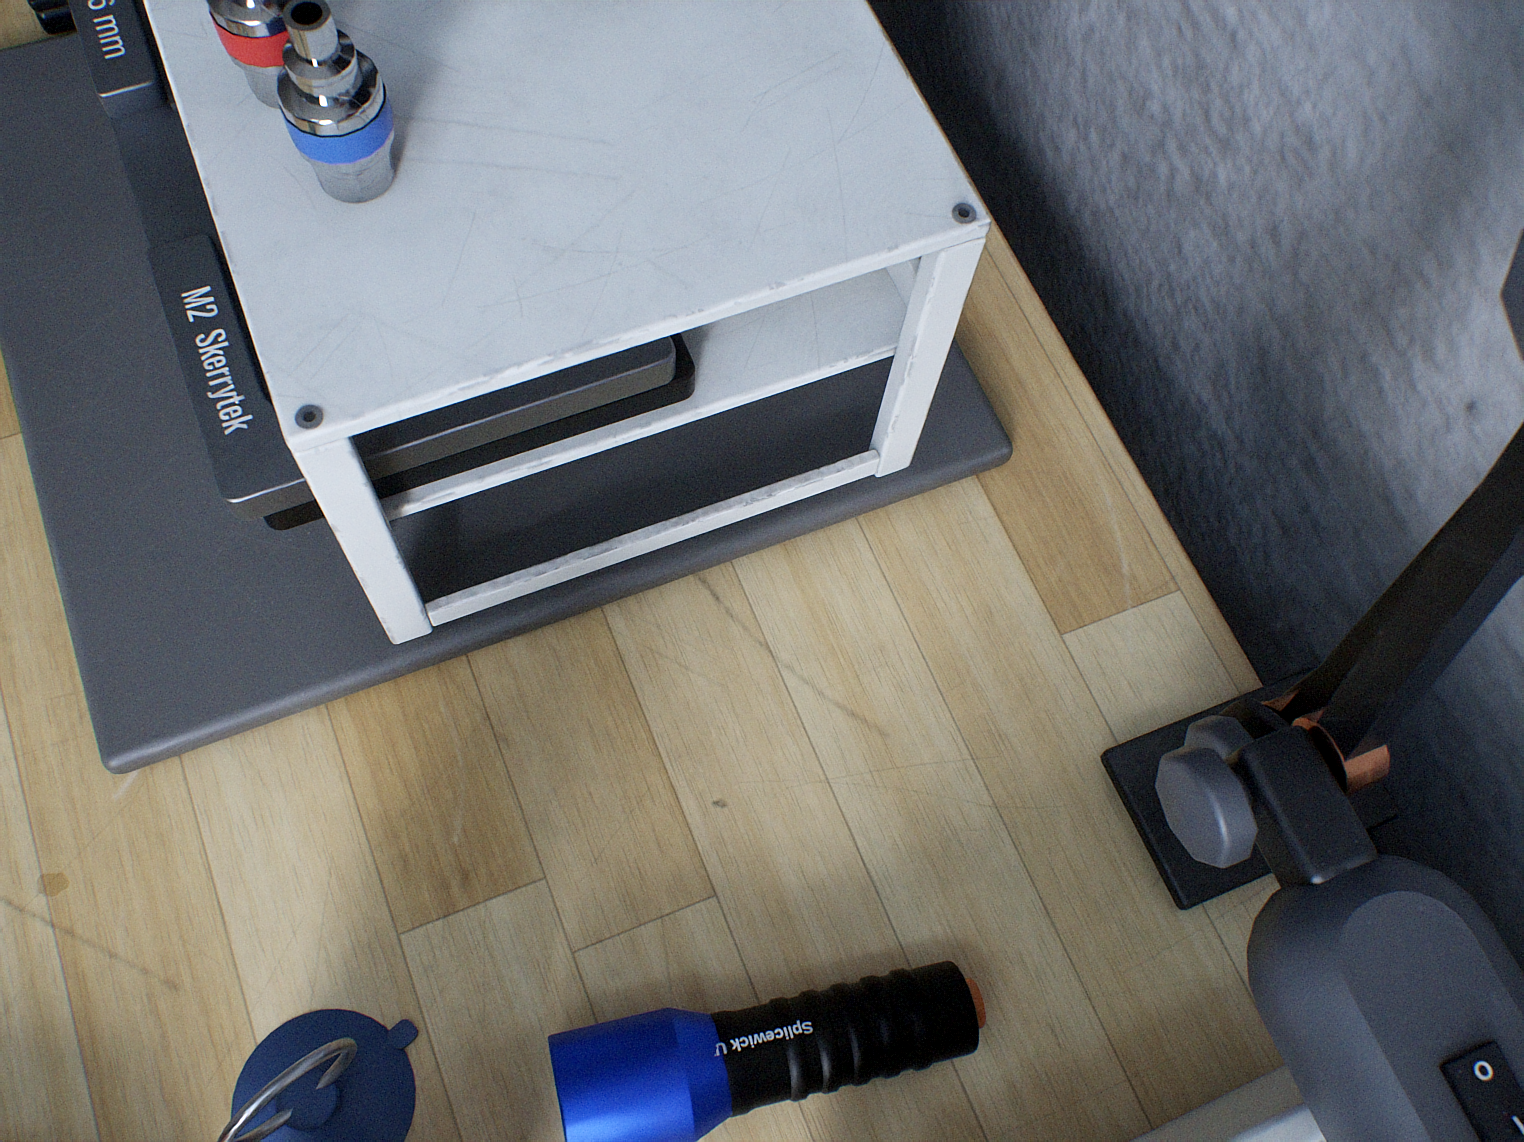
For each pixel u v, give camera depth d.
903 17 0.608
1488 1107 0.255
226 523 0.398
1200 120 0.434
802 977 0.368
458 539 0.400
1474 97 0.331
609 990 0.364
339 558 0.396
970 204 0.310
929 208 0.309
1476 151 0.336
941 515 0.424
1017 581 0.416
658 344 0.333
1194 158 0.443
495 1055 0.356
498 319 0.292
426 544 0.399
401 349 0.288
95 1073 0.349
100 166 0.445
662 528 0.390
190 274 0.333
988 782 0.391
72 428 0.408
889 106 0.320
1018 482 0.430
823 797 0.387
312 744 0.386
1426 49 0.340
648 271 0.299
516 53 0.320
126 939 0.362
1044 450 0.435
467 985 0.362
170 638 0.384
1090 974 0.372
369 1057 0.349
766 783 0.388
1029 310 0.455
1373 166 0.370
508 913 0.370
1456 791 0.427
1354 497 0.425
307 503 0.325
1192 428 0.499
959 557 0.418
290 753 0.384
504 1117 0.350
